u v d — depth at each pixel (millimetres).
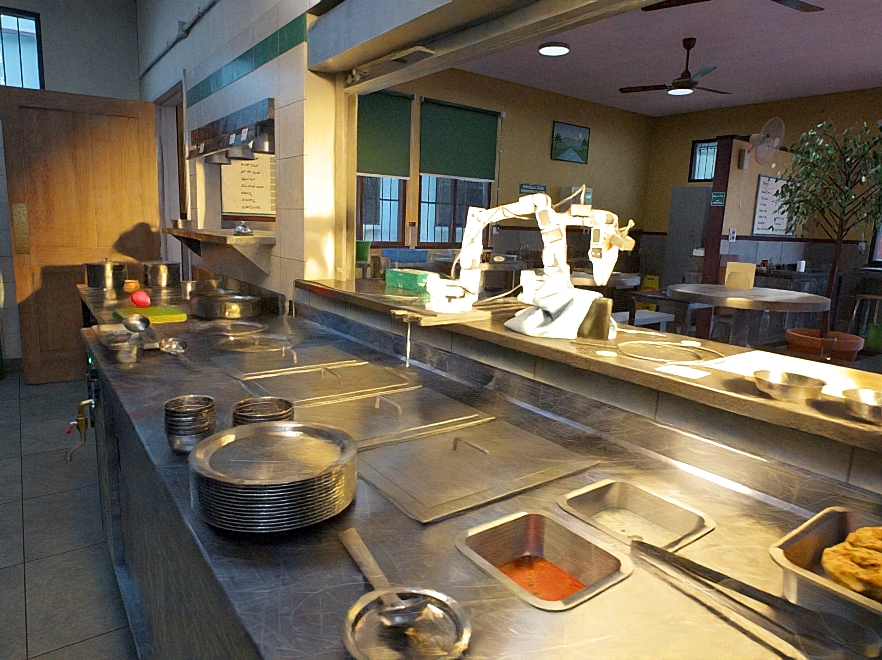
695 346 1181
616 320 5252
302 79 2103
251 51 2508
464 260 1338
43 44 4235
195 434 920
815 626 561
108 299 2714
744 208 5936
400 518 754
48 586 1926
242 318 2179
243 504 684
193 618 854
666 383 949
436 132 6400
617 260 8010
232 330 1957
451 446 985
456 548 689
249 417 916
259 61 2439
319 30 1982
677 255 8020
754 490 858
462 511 773
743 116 7637
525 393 1242
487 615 572
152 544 1126
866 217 3793
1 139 4180
